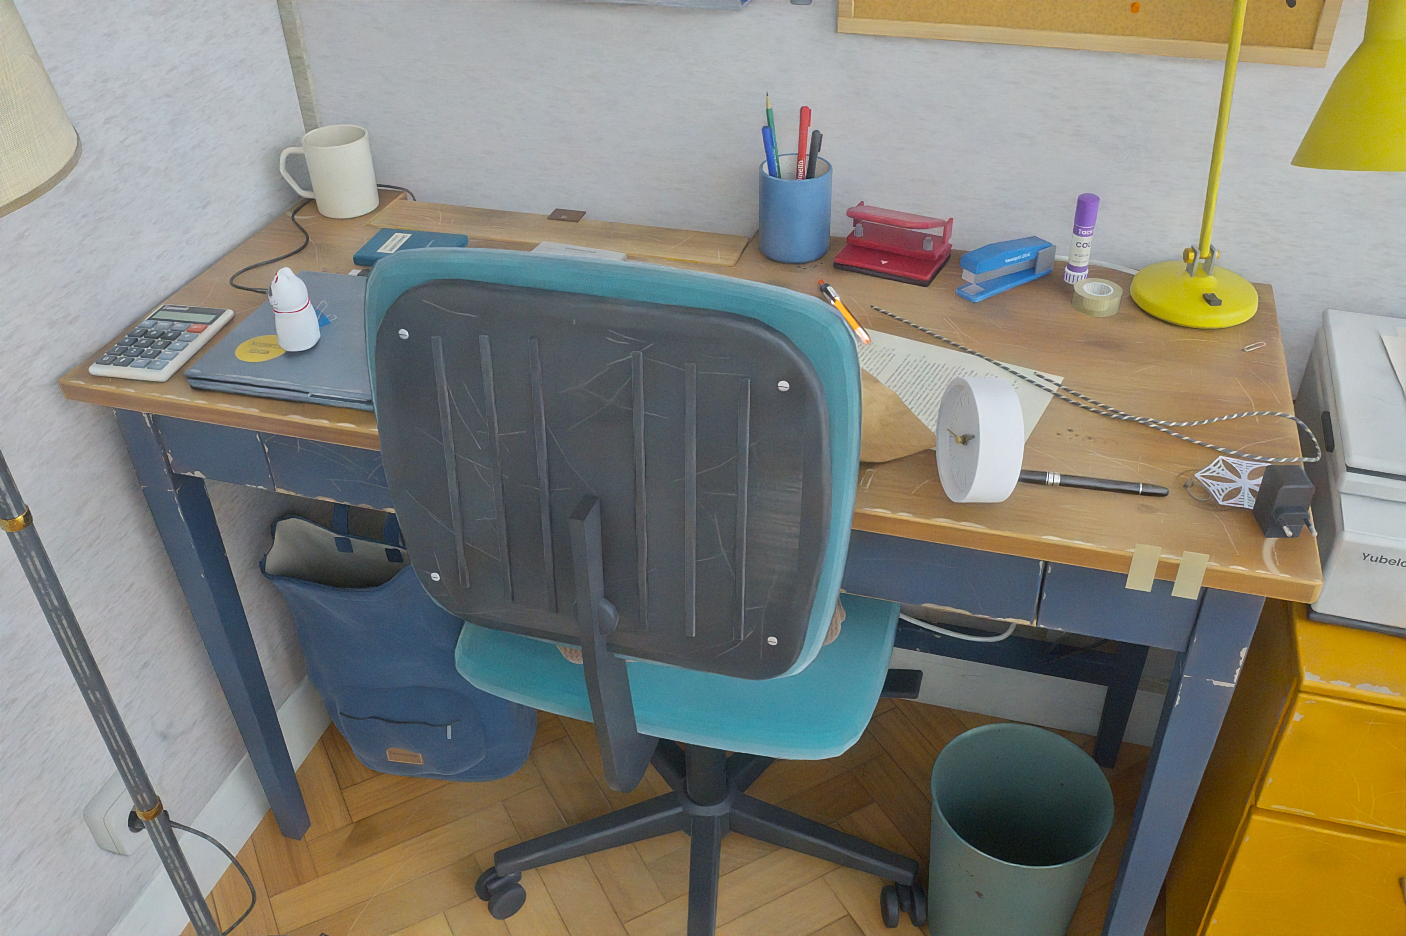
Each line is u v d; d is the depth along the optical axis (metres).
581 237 1.403
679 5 1.258
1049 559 0.954
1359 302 1.286
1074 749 1.390
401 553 1.520
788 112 1.346
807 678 1.156
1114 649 1.654
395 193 1.520
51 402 1.194
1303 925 1.173
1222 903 1.188
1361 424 1.054
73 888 1.325
